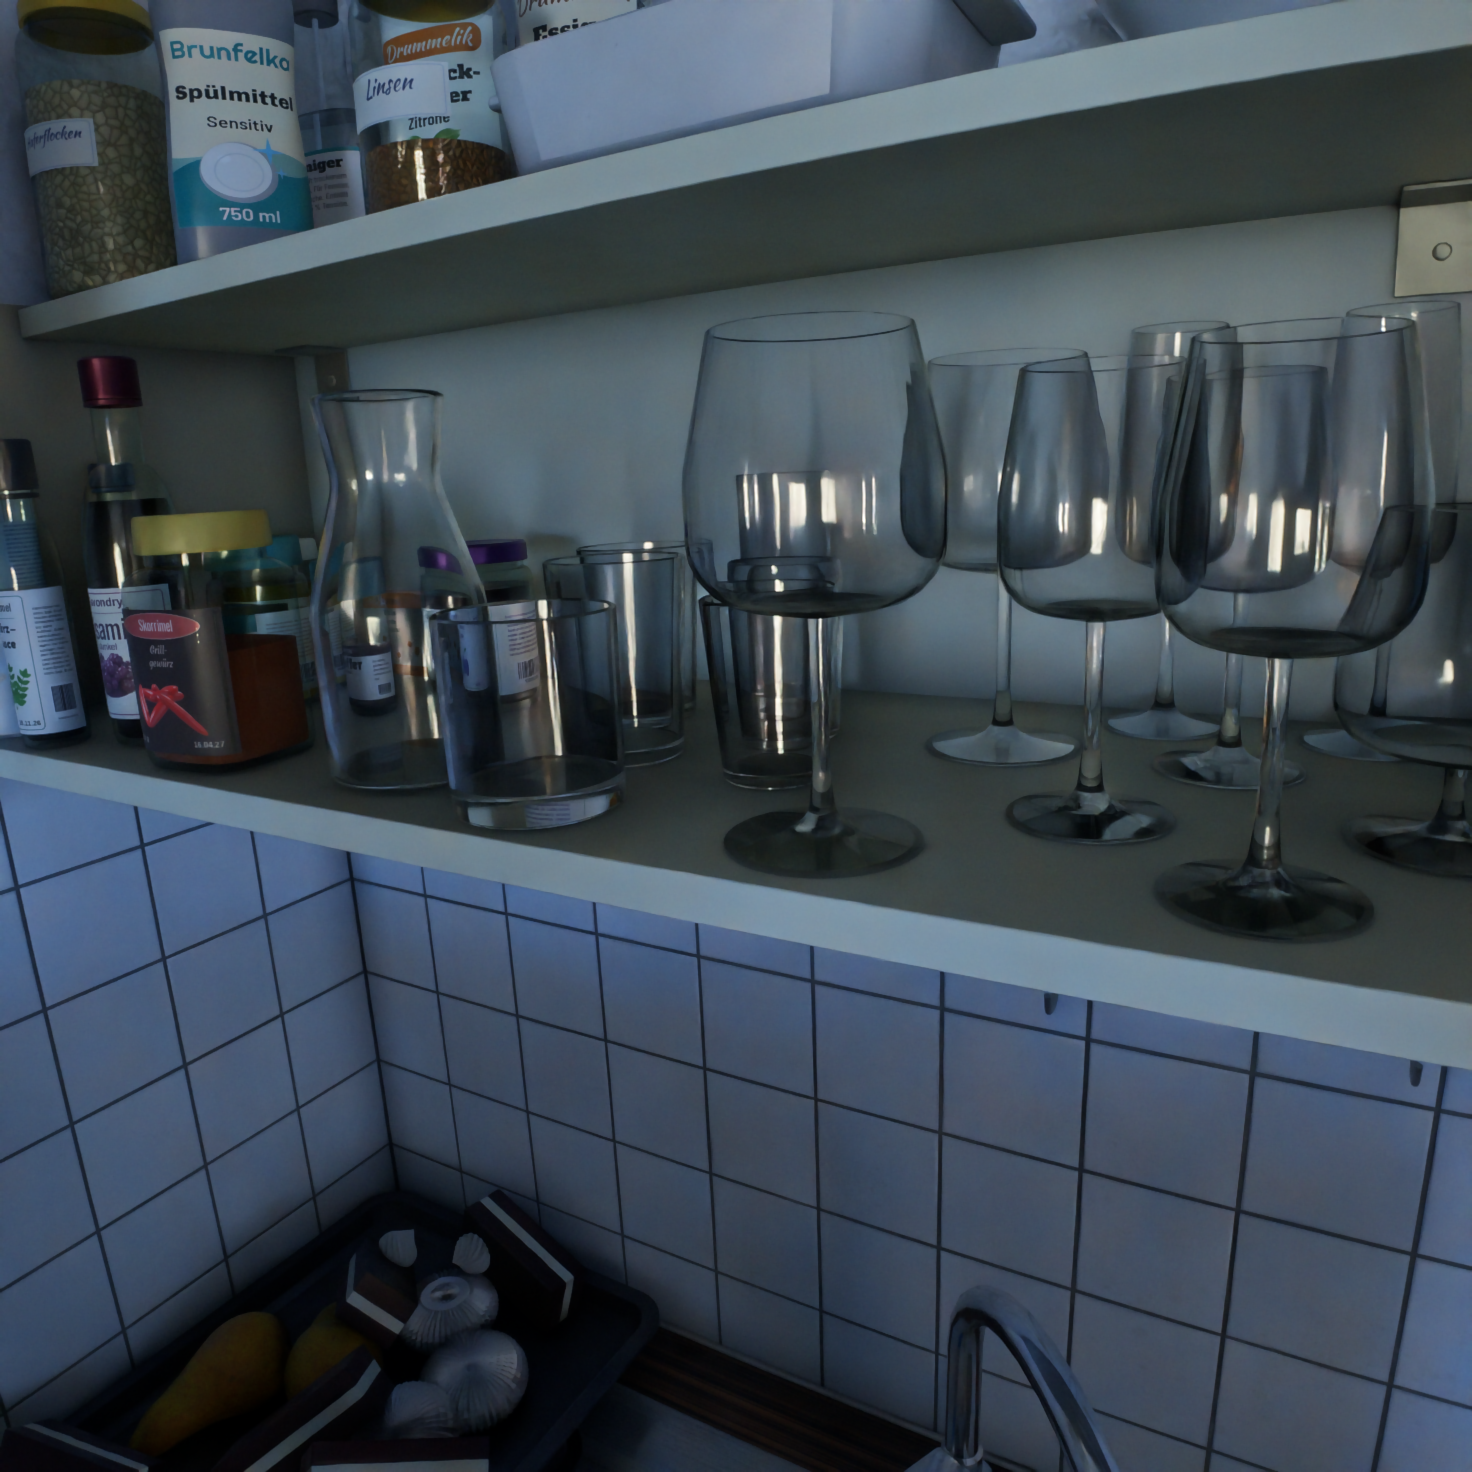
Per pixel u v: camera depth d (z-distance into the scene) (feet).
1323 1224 2.067
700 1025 2.775
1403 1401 2.058
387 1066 3.504
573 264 1.934
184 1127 2.910
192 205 2.018
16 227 2.366
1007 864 1.275
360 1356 2.510
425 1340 2.839
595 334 2.462
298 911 3.204
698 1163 2.887
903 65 1.325
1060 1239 2.376
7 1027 2.479
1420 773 1.550
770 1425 2.742
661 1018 2.835
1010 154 1.348
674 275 2.088
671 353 2.373
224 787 1.768
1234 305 1.799
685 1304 3.043
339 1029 3.375
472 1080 3.295
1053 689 2.111
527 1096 3.181
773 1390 2.854
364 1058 3.475
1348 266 1.700
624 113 1.481
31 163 2.218
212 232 2.037
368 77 1.732
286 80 2.071
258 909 3.079
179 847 2.844
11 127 2.331
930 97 1.258
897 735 1.918
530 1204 3.293
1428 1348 2.011
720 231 1.726
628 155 1.478
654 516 2.493
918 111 1.269
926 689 2.248
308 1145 3.296
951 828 1.412
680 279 2.133
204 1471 2.534
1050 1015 2.268
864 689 2.320
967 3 1.382
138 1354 2.819
